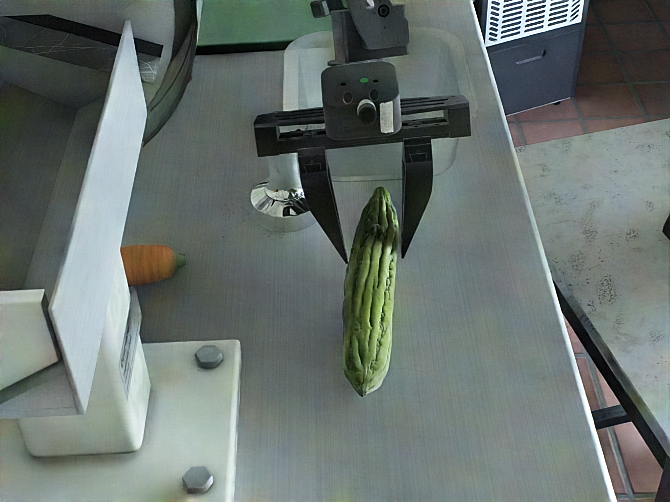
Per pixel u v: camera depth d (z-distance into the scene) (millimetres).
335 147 706
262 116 722
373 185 845
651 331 943
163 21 601
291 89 965
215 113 937
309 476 621
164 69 622
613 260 1021
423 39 1030
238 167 870
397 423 650
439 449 633
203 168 871
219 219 816
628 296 980
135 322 605
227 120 927
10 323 418
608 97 2593
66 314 425
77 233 449
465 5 1084
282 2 1076
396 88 607
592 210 1083
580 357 1908
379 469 623
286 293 747
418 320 721
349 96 609
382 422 651
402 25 678
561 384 671
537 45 2379
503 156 871
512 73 2399
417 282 752
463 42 1023
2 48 610
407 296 740
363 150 884
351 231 800
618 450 1740
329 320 724
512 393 666
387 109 601
